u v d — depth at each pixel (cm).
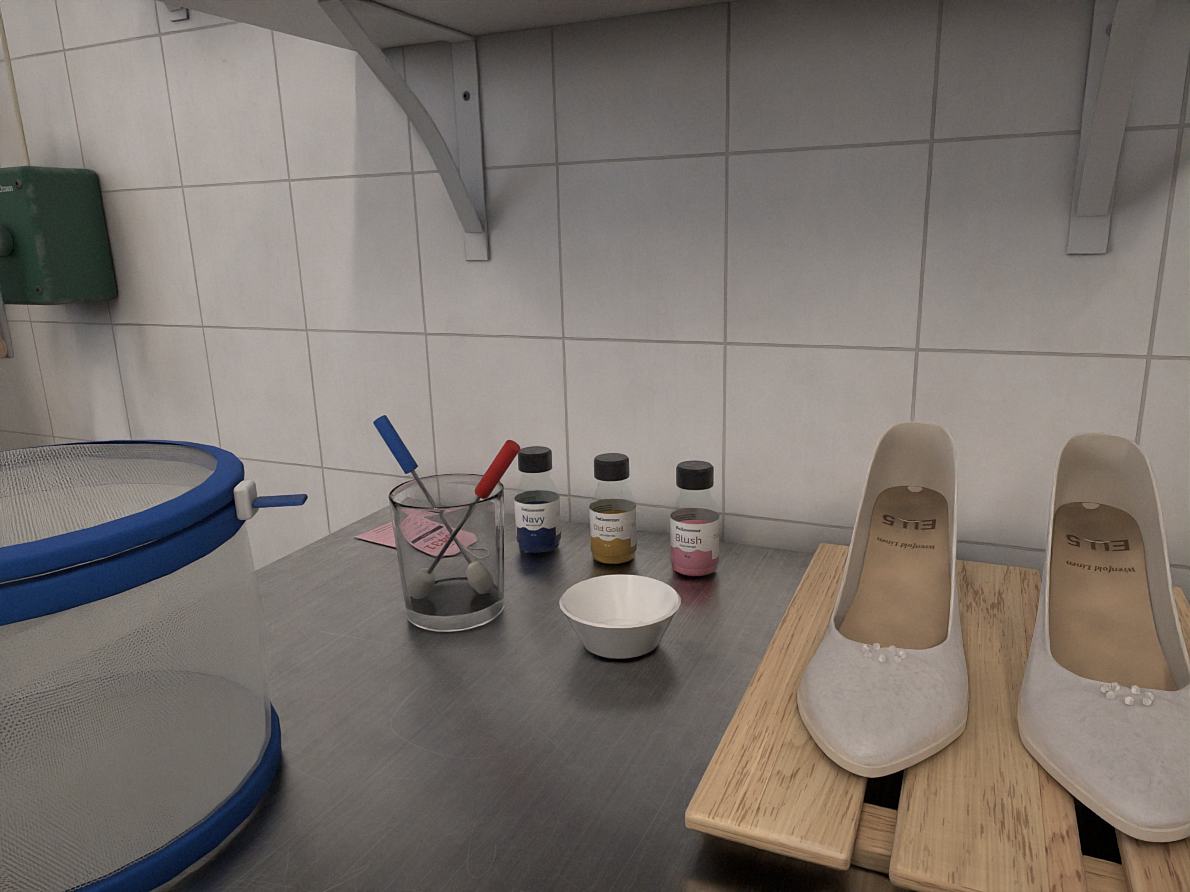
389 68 63.1
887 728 38.2
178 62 86.3
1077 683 39.9
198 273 92.3
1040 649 43.3
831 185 63.6
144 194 92.8
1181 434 58.2
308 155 82.5
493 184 75.1
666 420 73.8
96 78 91.5
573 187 72.1
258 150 84.9
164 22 85.8
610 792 41.1
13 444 113.9
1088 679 39.8
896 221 62.3
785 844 34.7
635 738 45.4
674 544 65.5
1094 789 35.0
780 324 67.7
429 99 75.6
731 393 70.8
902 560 51.4
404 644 56.4
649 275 71.2
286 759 44.5
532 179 73.4
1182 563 60.1
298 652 55.7
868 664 41.8
